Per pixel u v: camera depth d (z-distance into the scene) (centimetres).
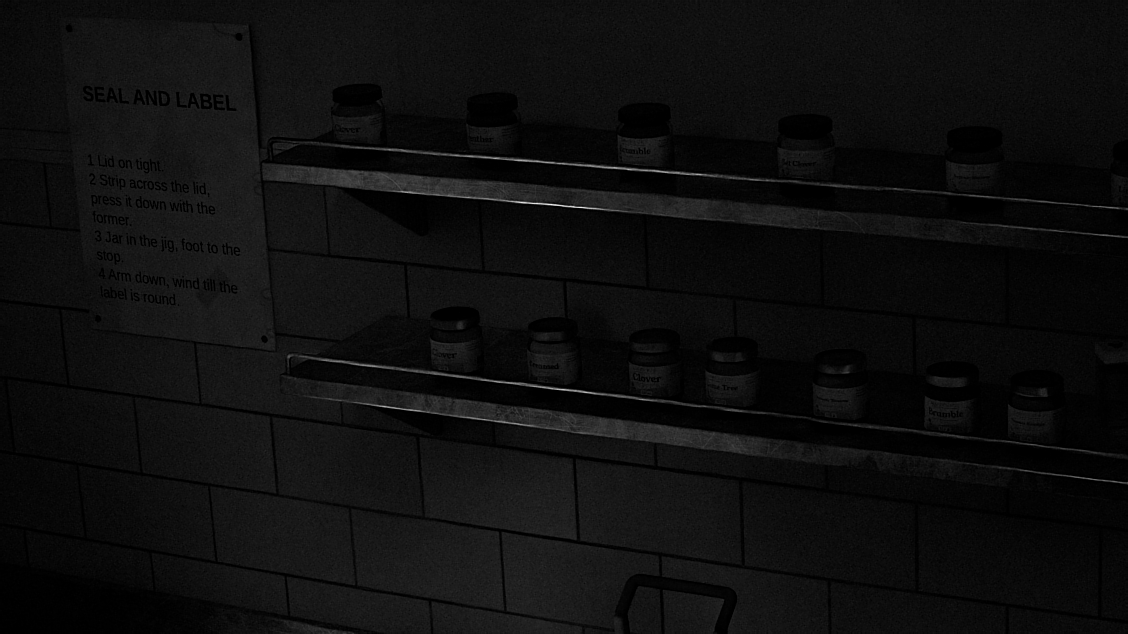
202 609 331.9
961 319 274.9
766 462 290.4
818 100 276.0
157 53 312.4
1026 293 270.7
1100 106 261.9
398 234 304.3
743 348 269.4
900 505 284.3
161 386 327.0
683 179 266.2
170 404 327.1
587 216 292.2
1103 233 241.3
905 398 271.9
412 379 285.6
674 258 288.6
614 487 300.5
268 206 311.7
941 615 285.7
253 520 326.2
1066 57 262.1
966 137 250.2
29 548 345.3
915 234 250.0
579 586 306.5
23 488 342.7
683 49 281.6
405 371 288.2
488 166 275.1
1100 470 250.1
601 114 288.4
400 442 312.5
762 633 296.8
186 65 311.0
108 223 323.1
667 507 297.9
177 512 331.5
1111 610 276.2
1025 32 263.4
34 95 324.2
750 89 279.3
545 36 288.8
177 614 334.1
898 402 270.9
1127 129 261.3
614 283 293.0
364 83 301.3
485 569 312.0
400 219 296.5
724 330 288.3
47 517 342.2
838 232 278.5
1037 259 269.1
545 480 304.5
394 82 299.4
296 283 313.0
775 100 278.3
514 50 291.1
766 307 285.1
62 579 341.7
